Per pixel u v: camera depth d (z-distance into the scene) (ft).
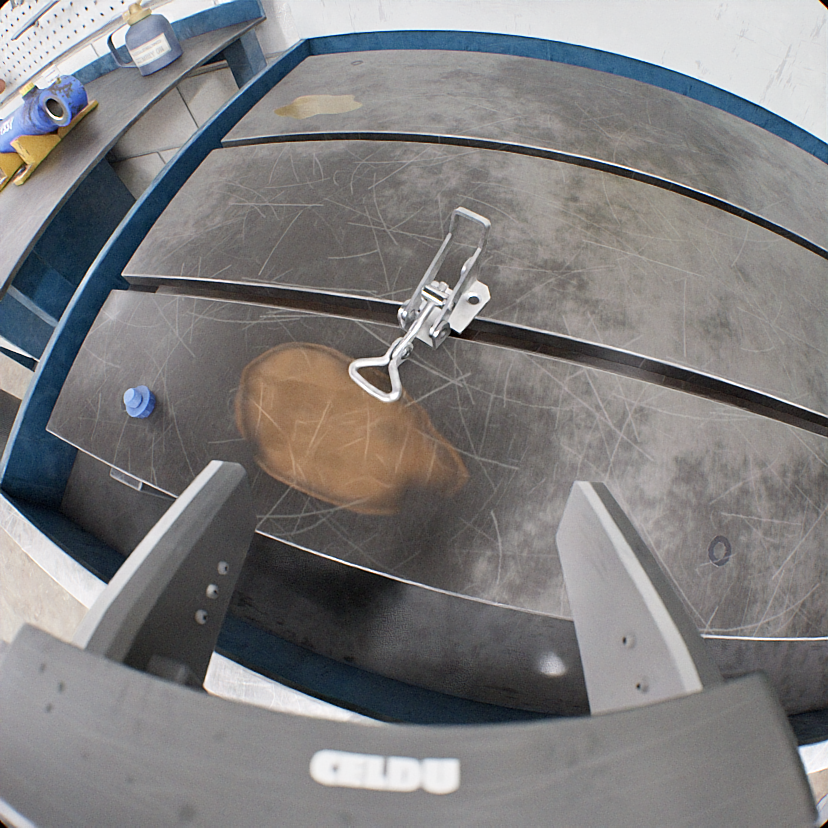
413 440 0.723
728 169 0.931
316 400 0.769
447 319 0.755
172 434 0.782
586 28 1.146
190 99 2.161
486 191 0.929
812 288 0.753
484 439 0.713
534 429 0.710
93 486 1.022
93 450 0.794
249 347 0.833
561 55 1.339
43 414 0.910
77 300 0.955
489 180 0.944
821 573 0.526
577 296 0.797
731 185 0.902
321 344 0.815
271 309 0.862
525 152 1.019
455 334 0.843
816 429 0.672
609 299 0.788
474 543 0.654
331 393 0.771
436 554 0.654
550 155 1.000
